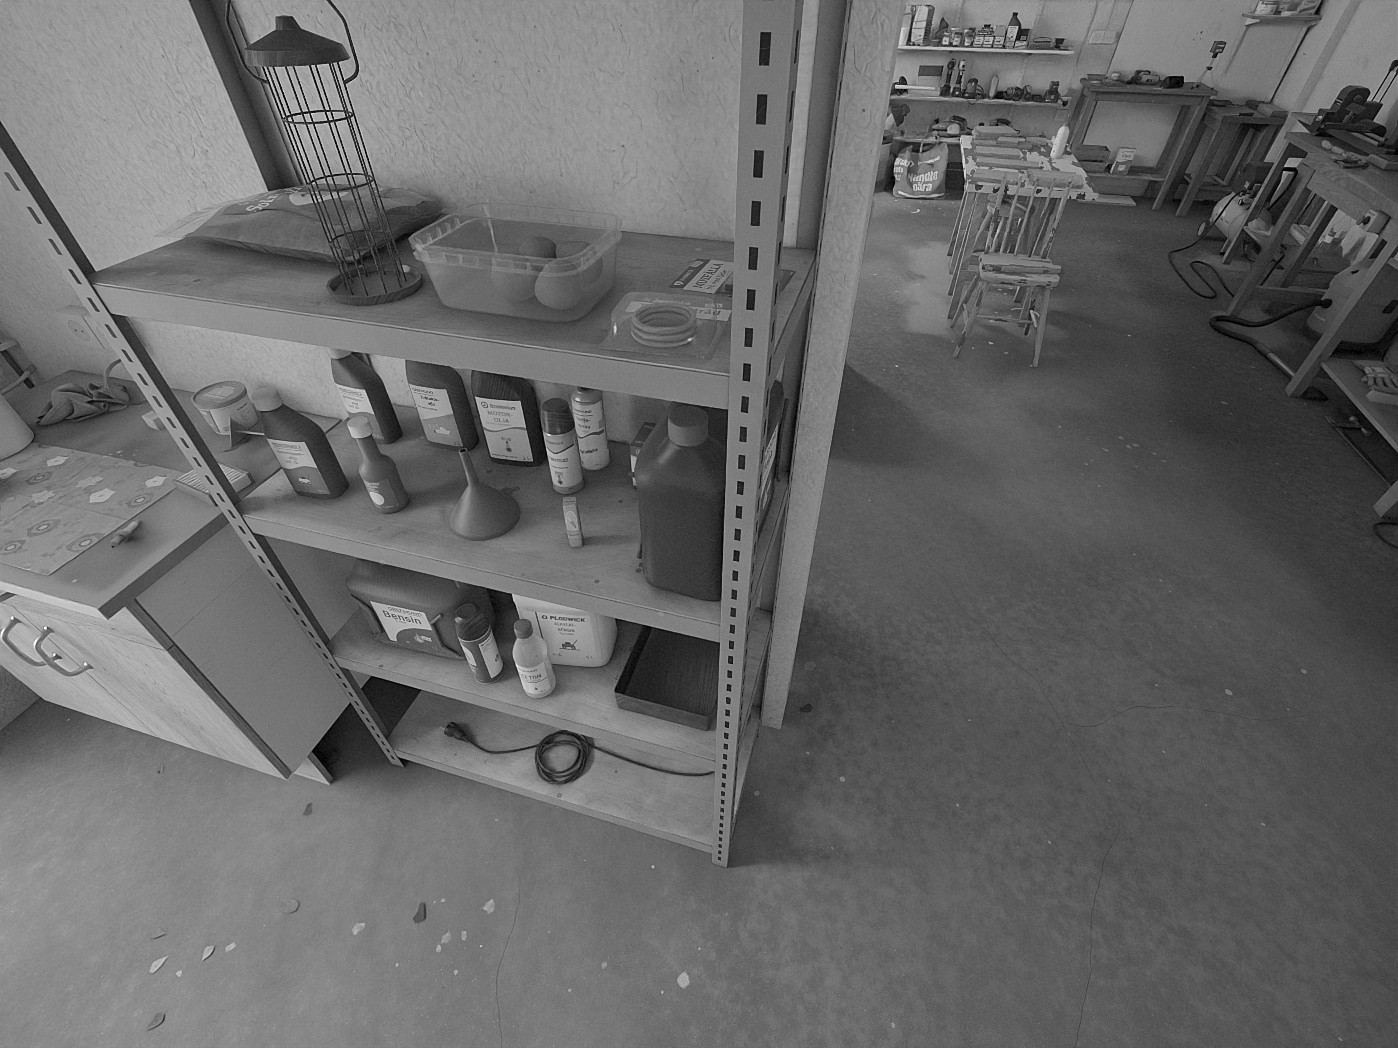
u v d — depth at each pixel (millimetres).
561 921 1465
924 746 1784
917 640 2057
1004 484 2652
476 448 1267
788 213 919
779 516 1133
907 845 1588
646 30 823
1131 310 3917
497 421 1157
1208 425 2977
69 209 1303
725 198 930
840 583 2241
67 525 1206
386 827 1621
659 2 800
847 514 2513
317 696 1599
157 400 964
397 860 1563
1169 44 5027
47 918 1470
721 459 840
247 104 1030
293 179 1104
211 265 888
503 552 1050
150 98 1088
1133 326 3752
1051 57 5317
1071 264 4483
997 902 1493
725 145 884
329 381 1416
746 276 585
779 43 466
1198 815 1642
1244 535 2422
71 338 1577
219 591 1285
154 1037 1310
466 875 1538
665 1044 1301
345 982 1379
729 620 919
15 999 1357
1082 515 2508
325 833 1611
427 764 1674
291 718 1531
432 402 1189
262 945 1430
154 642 1192
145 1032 1316
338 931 1450
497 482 1187
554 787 1596
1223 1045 1299
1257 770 1732
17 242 1409
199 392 1415
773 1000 1355
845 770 1733
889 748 1780
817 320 1010
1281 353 3502
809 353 1050
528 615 1274
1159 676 1955
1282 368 3333
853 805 1662
